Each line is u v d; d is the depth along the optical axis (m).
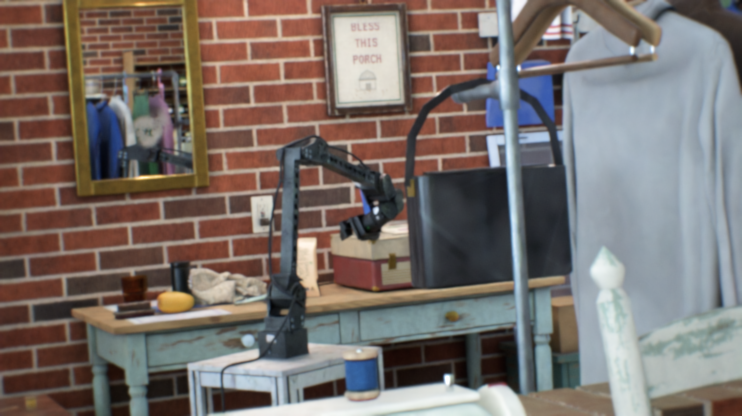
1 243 4.589
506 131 2.223
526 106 5.188
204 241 4.829
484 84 2.315
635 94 2.323
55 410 4.261
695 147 2.173
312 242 4.529
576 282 2.507
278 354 3.805
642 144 2.281
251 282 4.629
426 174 2.331
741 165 2.093
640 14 2.105
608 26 2.112
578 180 2.469
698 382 1.528
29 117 4.615
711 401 1.791
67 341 4.674
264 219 4.862
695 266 2.187
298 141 3.947
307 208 4.957
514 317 4.612
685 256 2.196
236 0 4.848
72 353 4.677
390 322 4.459
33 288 4.628
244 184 4.871
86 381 4.695
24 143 4.609
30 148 4.616
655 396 1.487
